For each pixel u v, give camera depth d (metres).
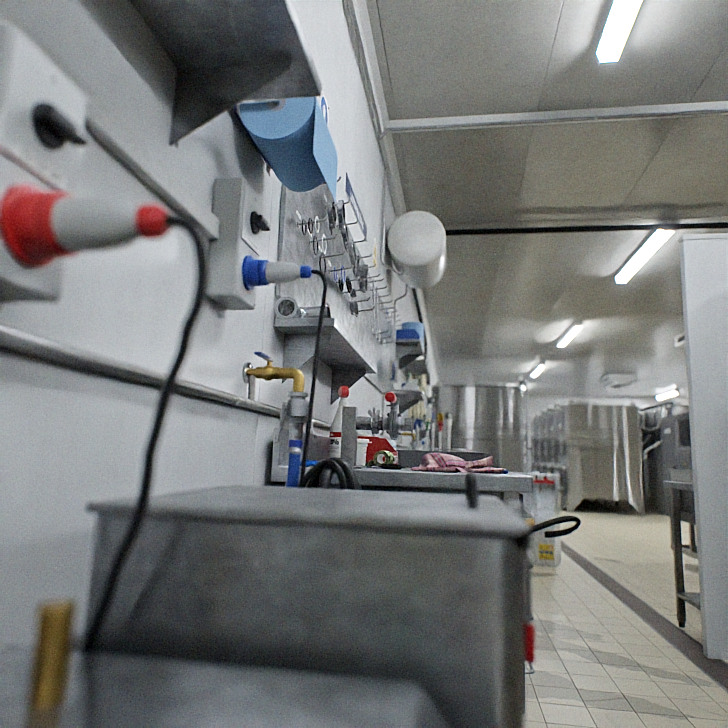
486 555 0.544
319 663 0.551
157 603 0.585
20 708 0.420
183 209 1.007
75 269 0.748
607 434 11.378
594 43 2.844
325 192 2.095
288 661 0.556
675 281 6.421
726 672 2.679
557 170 4.086
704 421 3.039
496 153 3.889
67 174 0.629
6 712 0.413
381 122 3.437
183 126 0.989
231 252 1.136
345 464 1.180
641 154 3.838
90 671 0.494
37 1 0.676
